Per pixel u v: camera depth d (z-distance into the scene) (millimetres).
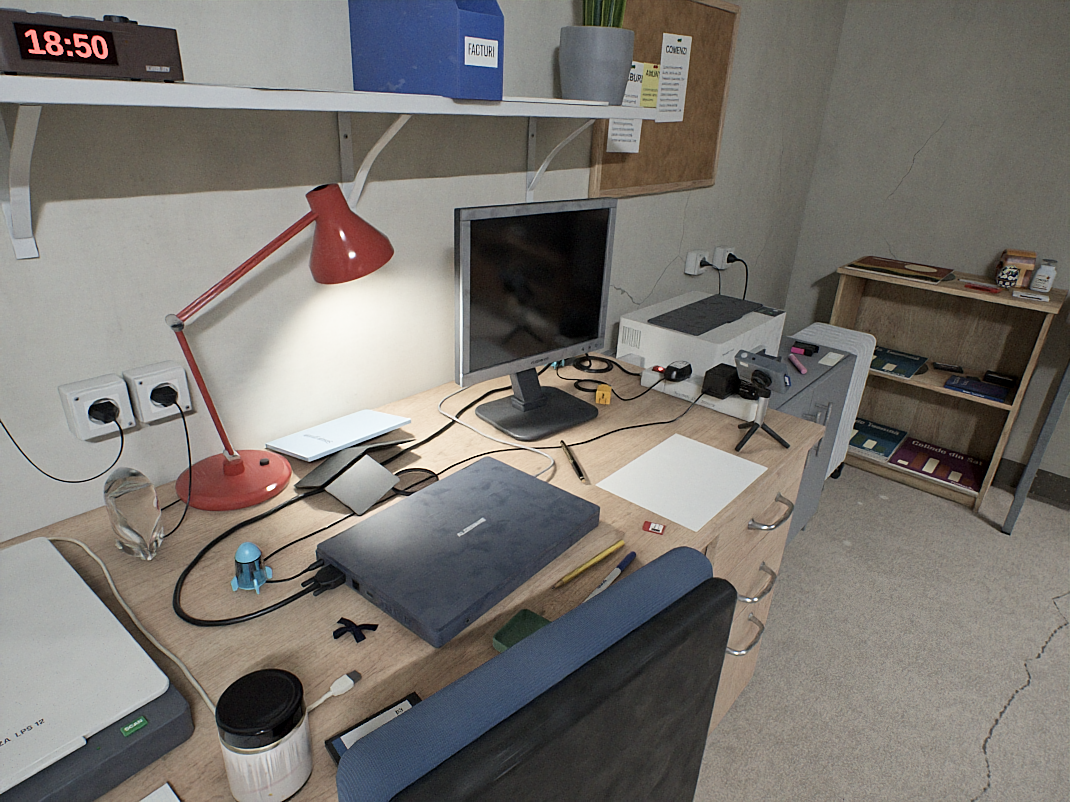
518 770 481
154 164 918
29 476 917
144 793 597
